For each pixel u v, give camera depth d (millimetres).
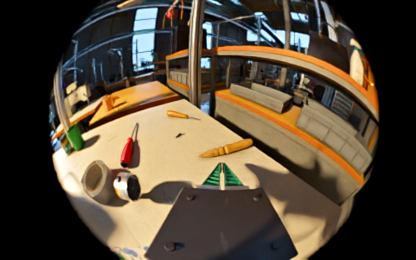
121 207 95
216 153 246
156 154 242
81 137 164
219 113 825
